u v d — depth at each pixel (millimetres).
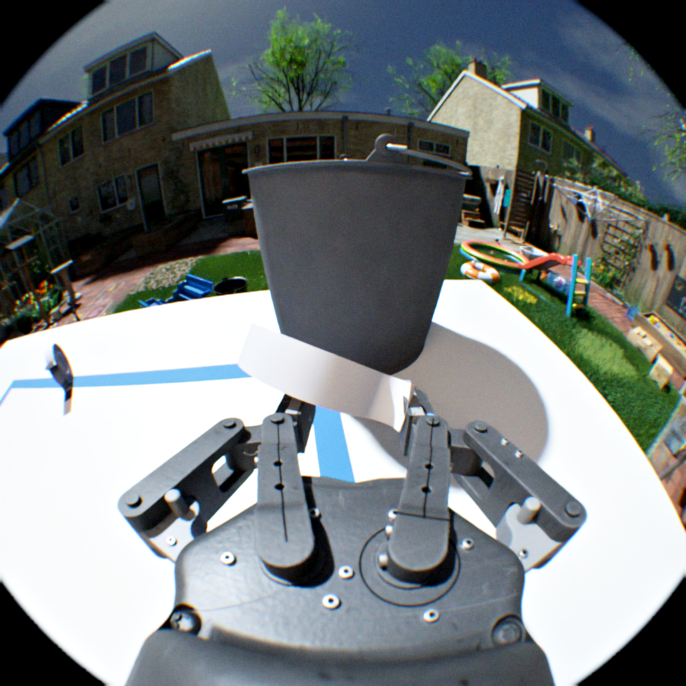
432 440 82
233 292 1944
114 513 169
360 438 280
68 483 174
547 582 117
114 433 254
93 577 100
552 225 4307
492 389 333
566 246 4064
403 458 258
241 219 4554
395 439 278
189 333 444
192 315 497
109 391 313
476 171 6433
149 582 123
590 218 2575
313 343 323
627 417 1018
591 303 2600
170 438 264
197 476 67
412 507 50
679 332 1640
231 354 396
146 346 411
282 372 105
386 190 194
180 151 5292
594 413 272
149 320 487
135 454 236
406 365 367
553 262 2390
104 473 204
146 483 56
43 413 246
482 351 402
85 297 2790
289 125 5612
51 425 233
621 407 1098
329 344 314
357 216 209
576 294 2036
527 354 394
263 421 95
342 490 64
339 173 186
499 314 503
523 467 62
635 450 198
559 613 84
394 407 118
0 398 232
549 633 71
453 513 53
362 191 194
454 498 215
